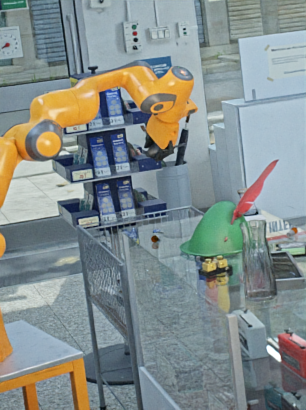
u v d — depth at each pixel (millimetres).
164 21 7157
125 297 3796
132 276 3677
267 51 6868
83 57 7037
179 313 3871
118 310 3964
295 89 6958
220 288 3471
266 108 6821
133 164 4750
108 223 4696
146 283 3821
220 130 7091
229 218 3298
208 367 3667
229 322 2737
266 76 6889
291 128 6888
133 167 4759
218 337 5208
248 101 6848
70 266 6633
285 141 6889
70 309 5840
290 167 6923
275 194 6918
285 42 6895
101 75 3243
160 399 3525
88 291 4422
